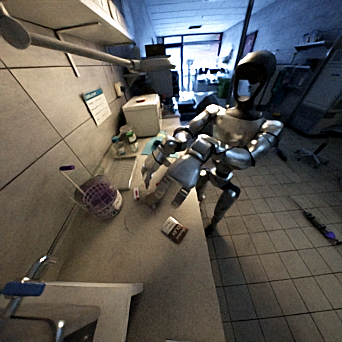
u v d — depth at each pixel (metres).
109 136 0.710
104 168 0.610
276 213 1.250
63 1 0.223
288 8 2.276
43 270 0.282
